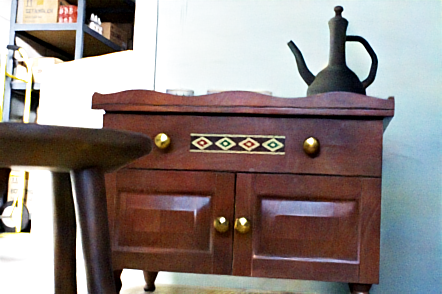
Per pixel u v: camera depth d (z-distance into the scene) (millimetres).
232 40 2066
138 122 1511
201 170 1482
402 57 1959
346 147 1438
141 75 2100
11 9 4505
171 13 2112
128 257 1490
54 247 1083
